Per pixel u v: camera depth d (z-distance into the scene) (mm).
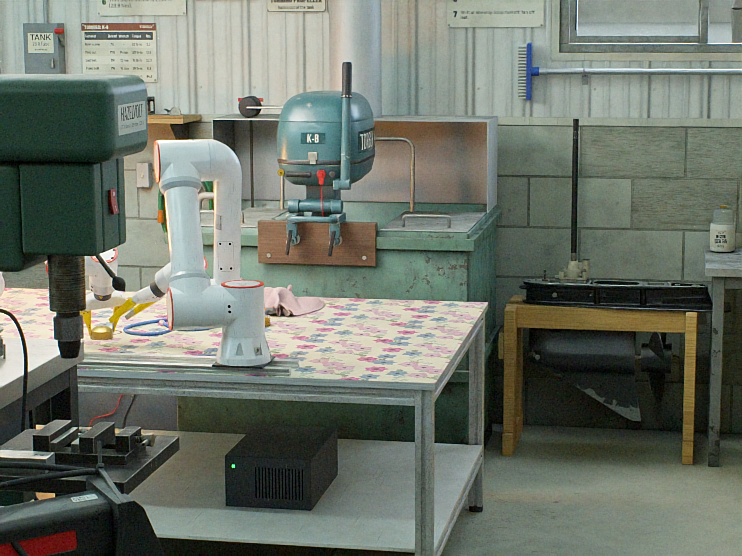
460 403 5621
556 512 5447
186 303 4284
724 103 6224
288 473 4709
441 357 4548
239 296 4316
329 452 4940
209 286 4338
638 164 6319
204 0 6546
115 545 1338
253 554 5044
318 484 4799
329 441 4936
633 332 6128
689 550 5063
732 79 6205
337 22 6071
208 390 4379
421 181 6347
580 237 6414
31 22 6693
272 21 6507
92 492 1366
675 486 5733
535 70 6272
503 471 5926
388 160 6358
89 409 6465
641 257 6378
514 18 6313
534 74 6280
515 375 6149
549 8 6289
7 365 3608
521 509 5481
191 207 4389
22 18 6705
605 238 6392
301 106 5532
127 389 4416
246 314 4325
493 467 5978
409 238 5539
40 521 1309
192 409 5813
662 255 6361
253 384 4345
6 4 6708
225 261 4567
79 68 6694
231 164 4464
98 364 4425
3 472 2589
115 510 1326
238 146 6464
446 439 5652
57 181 2540
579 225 6403
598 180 6359
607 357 6125
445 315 5160
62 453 2644
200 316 4296
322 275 5638
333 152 5503
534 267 6465
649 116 6286
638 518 5380
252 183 6374
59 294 2620
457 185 6322
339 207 5536
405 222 5744
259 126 6434
